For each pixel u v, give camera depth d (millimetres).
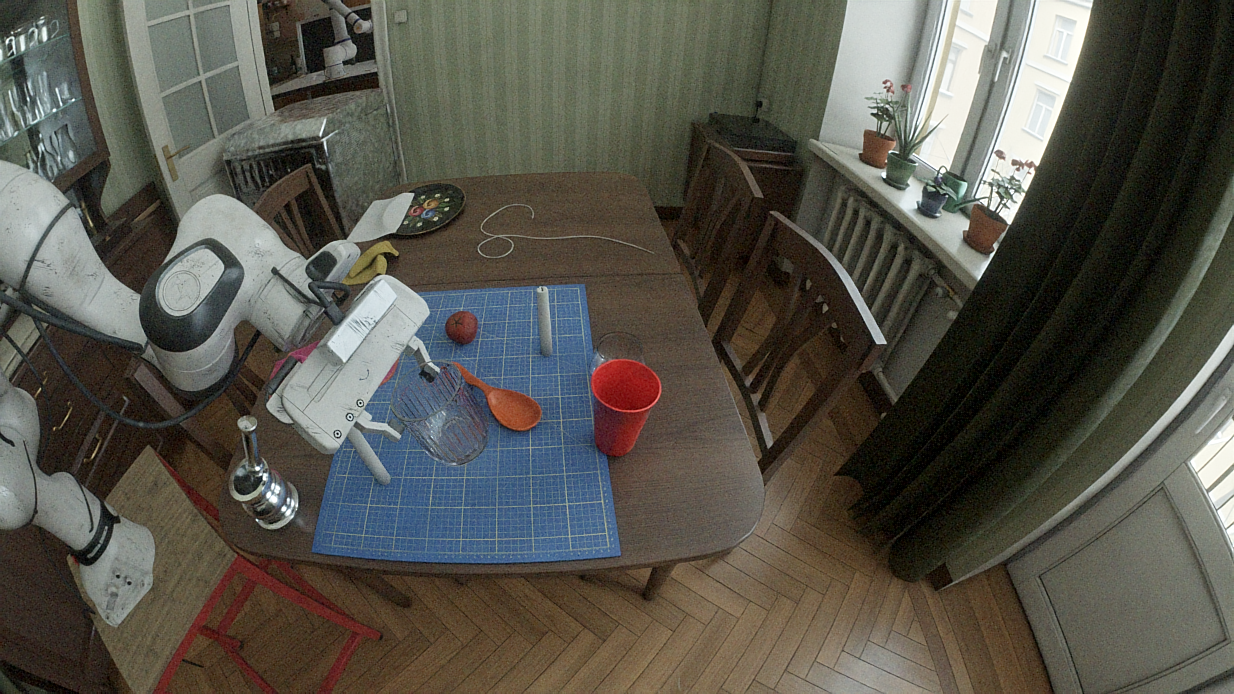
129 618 295
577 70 2109
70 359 633
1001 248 746
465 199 1246
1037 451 644
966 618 968
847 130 1734
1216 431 350
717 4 1915
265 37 3371
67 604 365
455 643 961
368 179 1881
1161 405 419
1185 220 285
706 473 636
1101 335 559
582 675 934
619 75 2158
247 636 796
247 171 1539
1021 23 834
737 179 1087
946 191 1222
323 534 492
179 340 234
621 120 2344
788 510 1348
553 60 2051
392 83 1954
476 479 599
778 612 1079
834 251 1789
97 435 723
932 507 941
